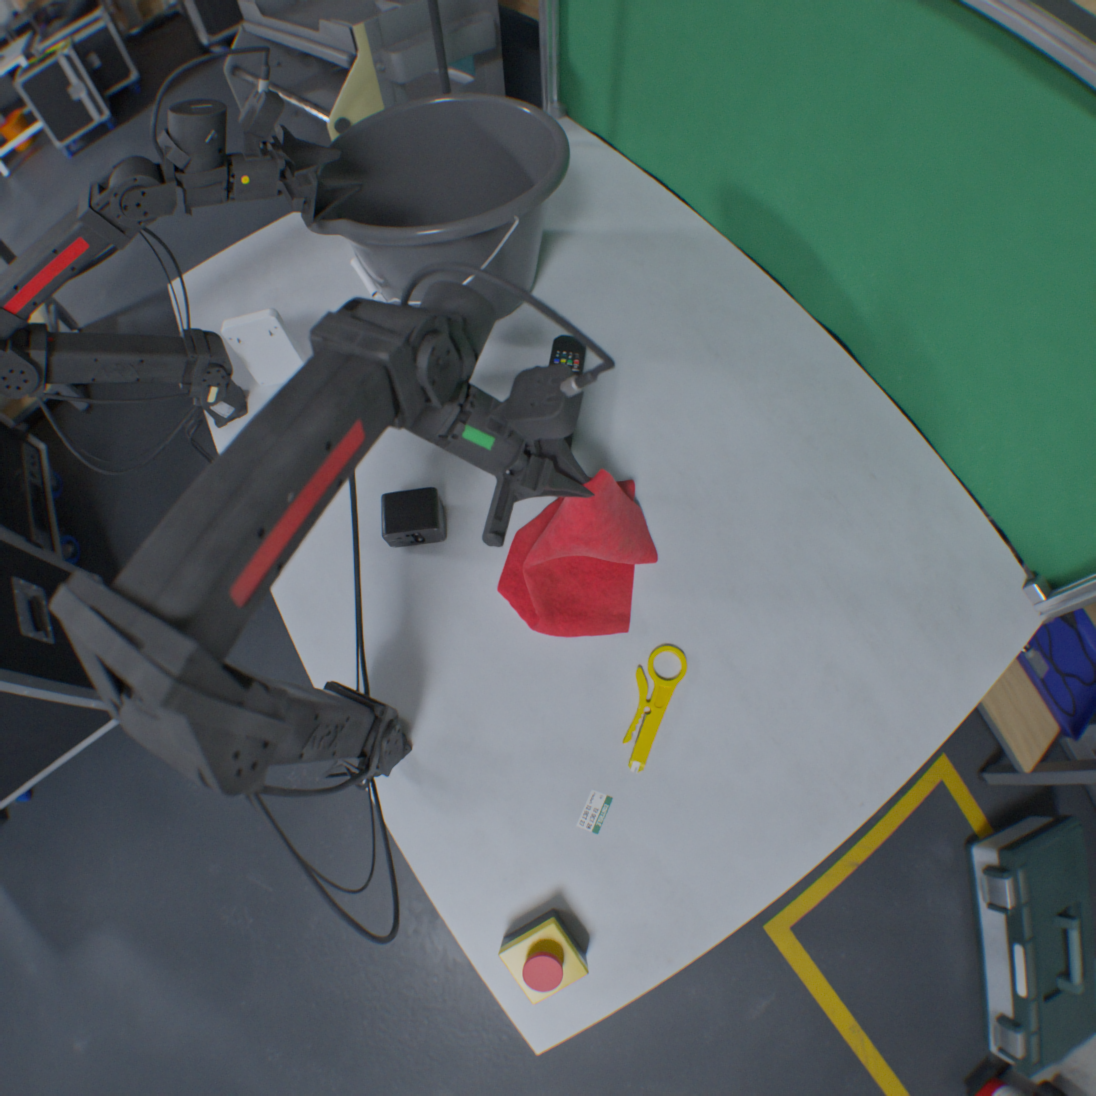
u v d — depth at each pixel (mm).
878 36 426
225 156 466
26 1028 966
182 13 2874
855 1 413
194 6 2457
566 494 508
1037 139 352
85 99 2307
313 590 671
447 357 355
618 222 886
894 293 646
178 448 1645
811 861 541
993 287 501
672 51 692
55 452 1677
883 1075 940
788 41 523
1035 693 1075
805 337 790
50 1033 973
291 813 1257
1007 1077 857
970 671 604
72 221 406
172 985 1075
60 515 1580
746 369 768
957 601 637
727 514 690
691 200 893
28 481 1389
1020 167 388
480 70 1007
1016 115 357
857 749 582
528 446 452
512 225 614
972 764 1225
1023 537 637
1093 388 442
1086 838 1103
